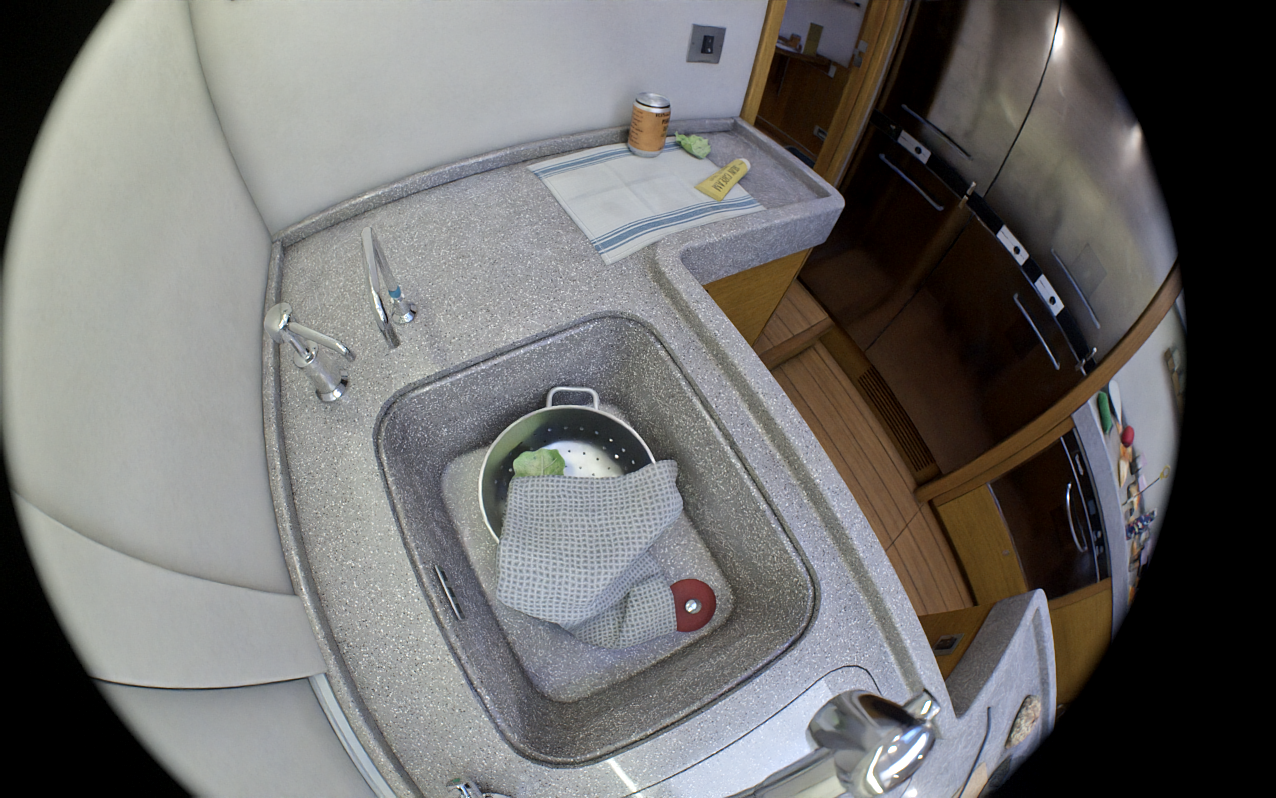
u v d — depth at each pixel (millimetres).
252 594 184
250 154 374
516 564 392
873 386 1409
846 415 1439
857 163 1066
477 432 536
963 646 287
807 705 232
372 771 160
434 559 353
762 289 751
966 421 950
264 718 115
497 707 249
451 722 223
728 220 533
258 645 153
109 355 113
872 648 257
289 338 295
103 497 77
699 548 512
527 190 590
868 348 1338
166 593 95
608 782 197
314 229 523
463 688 245
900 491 1252
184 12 120
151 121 142
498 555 397
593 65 552
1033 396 656
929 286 986
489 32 432
